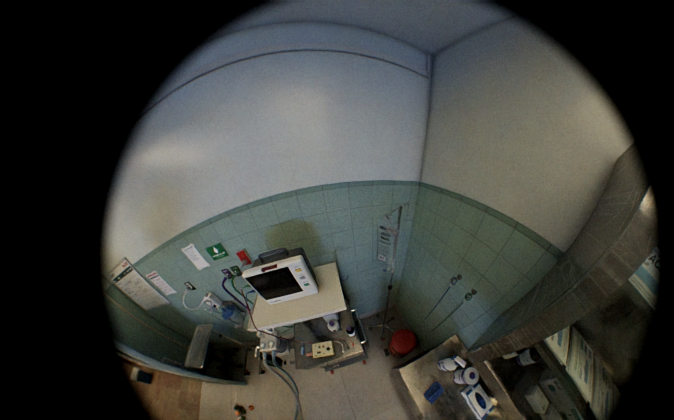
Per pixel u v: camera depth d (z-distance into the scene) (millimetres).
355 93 332
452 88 283
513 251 370
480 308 567
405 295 1501
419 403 494
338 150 506
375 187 720
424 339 1253
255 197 454
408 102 421
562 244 185
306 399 872
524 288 337
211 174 255
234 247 522
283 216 592
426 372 648
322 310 545
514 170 274
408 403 811
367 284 1318
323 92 285
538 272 278
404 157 651
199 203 277
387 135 532
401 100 407
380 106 410
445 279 814
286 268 438
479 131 318
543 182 196
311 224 701
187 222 264
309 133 396
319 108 333
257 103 193
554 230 205
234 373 785
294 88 223
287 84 196
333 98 321
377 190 738
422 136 585
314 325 916
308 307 548
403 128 525
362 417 808
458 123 378
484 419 322
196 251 366
